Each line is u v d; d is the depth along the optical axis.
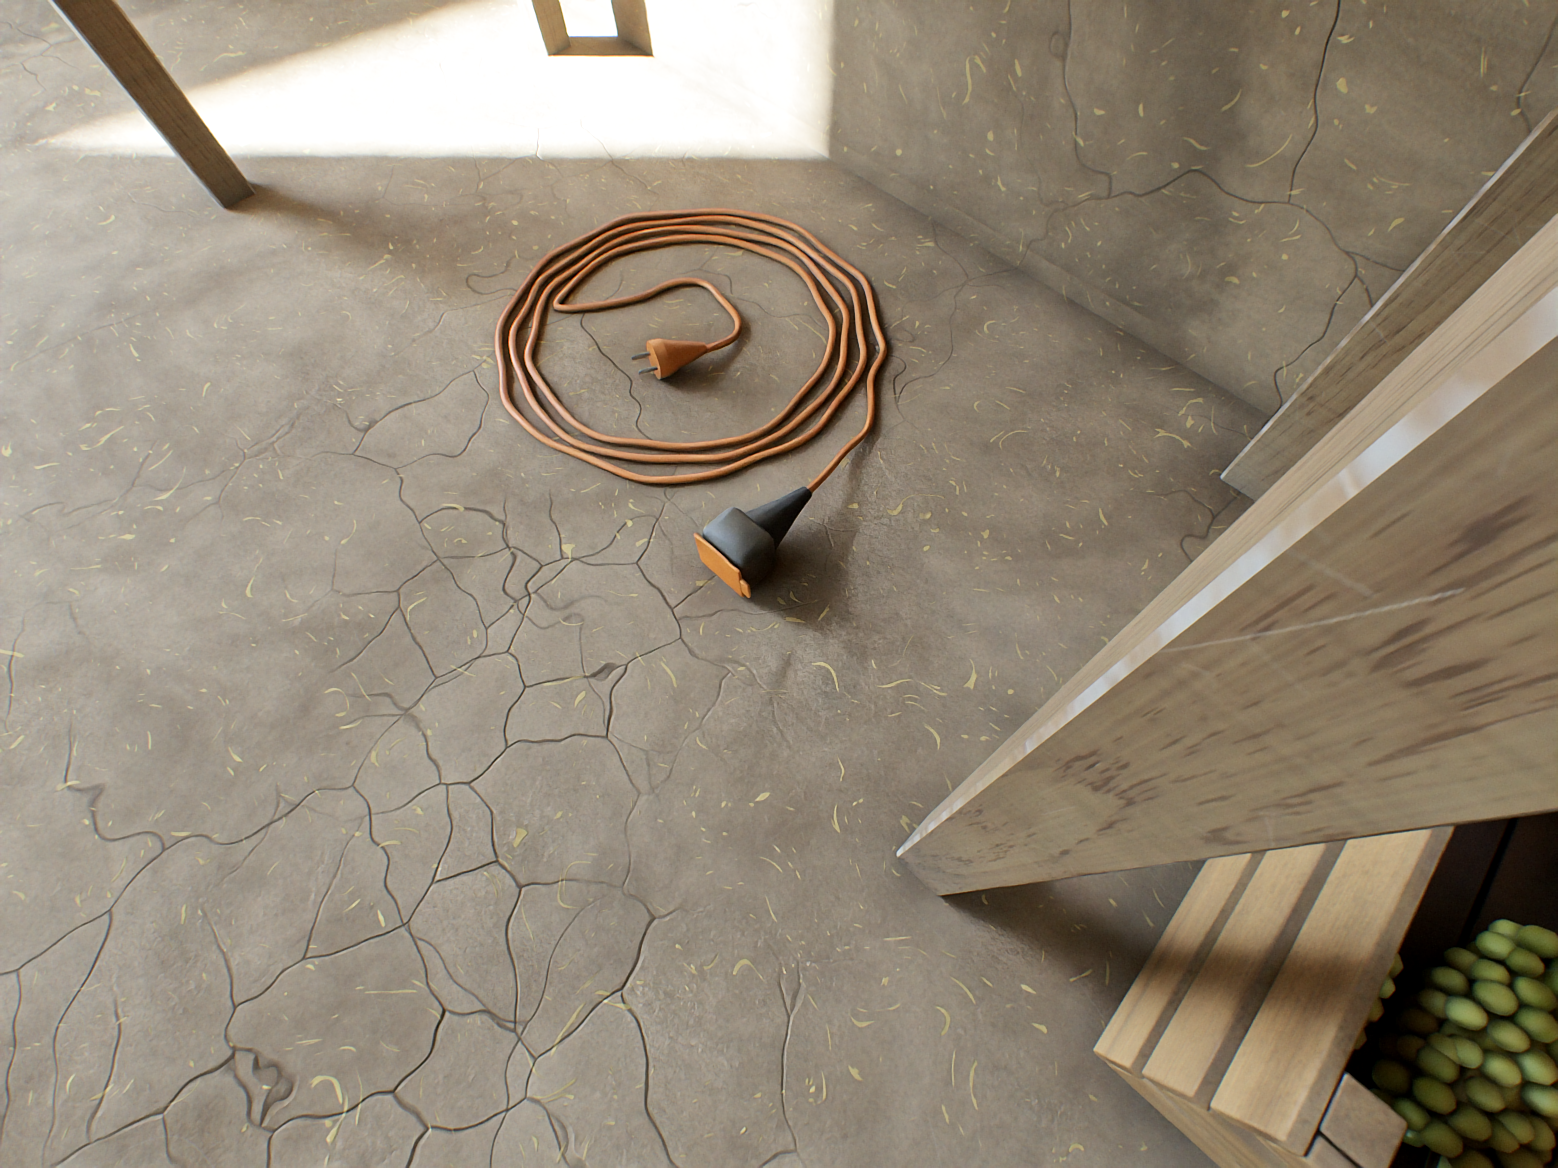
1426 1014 0.388
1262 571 0.090
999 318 0.709
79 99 0.868
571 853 0.474
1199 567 0.134
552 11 0.888
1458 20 0.409
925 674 0.535
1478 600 0.073
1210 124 0.532
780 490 0.611
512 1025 0.429
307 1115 0.408
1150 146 0.572
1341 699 0.095
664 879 0.467
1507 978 0.379
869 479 0.617
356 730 0.511
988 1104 0.413
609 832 0.481
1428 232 0.484
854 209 0.785
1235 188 0.549
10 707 0.517
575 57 0.921
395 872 0.468
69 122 0.846
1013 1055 0.424
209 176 0.748
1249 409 0.658
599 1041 0.426
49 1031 0.425
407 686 0.527
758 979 0.441
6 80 0.885
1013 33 0.588
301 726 0.512
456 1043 0.424
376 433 0.635
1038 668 0.538
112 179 0.797
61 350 0.678
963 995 0.438
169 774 0.496
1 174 0.799
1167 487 0.616
